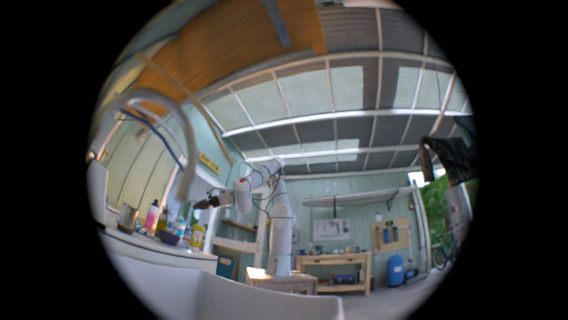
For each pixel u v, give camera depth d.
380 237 2.586
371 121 2.245
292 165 3.817
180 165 0.469
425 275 1.382
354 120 2.303
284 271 0.641
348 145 2.874
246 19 0.231
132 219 0.306
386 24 0.874
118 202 0.881
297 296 0.334
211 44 0.281
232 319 0.310
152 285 0.230
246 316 0.315
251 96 2.175
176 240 0.491
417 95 1.486
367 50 1.270
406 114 1.757
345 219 3.122
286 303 0.326
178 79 0.363
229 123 2.757
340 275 2.316
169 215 3.868
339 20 1.030
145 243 0.310
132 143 1.139
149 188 1.345
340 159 3.344
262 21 0.238
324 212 3.414
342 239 2.893
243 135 3.036
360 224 2.946
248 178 0.806
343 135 2.667
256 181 0.846
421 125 1.965
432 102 1.484
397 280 1.655
